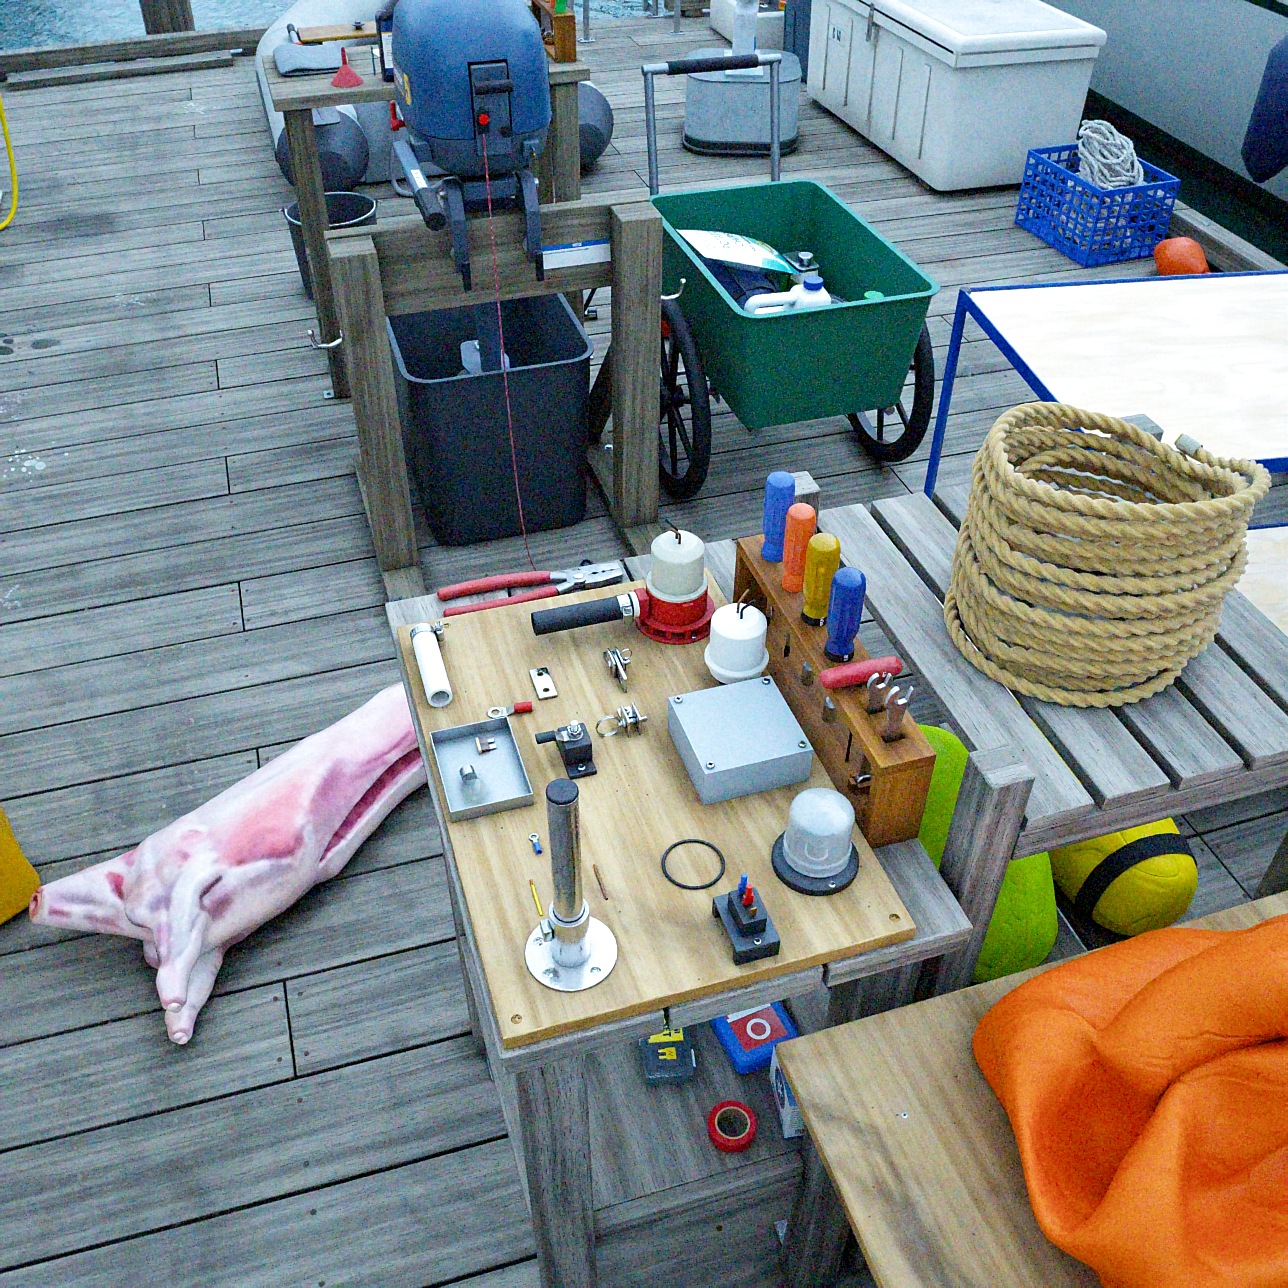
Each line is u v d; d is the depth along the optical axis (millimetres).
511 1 2272
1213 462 1213
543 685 1315
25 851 2265
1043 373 1946
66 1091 1901
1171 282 2211
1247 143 4846
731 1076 1581
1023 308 2122
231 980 2060
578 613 1347
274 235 4411
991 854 1114
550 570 2915
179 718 2534
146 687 2604
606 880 1124
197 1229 1741
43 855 2259
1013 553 1154
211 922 1992
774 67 3137
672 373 2959
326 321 3365
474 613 1412
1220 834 2305
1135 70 6155
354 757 2228
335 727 2269
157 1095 1899
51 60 5893
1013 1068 979
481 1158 1828
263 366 3668
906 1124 1048
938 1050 1102
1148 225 4214
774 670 1352
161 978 1875
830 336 2695
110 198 4699
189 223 4501
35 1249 1713
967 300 2146
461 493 2884
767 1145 1510
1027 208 4434
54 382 3602
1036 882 1372
